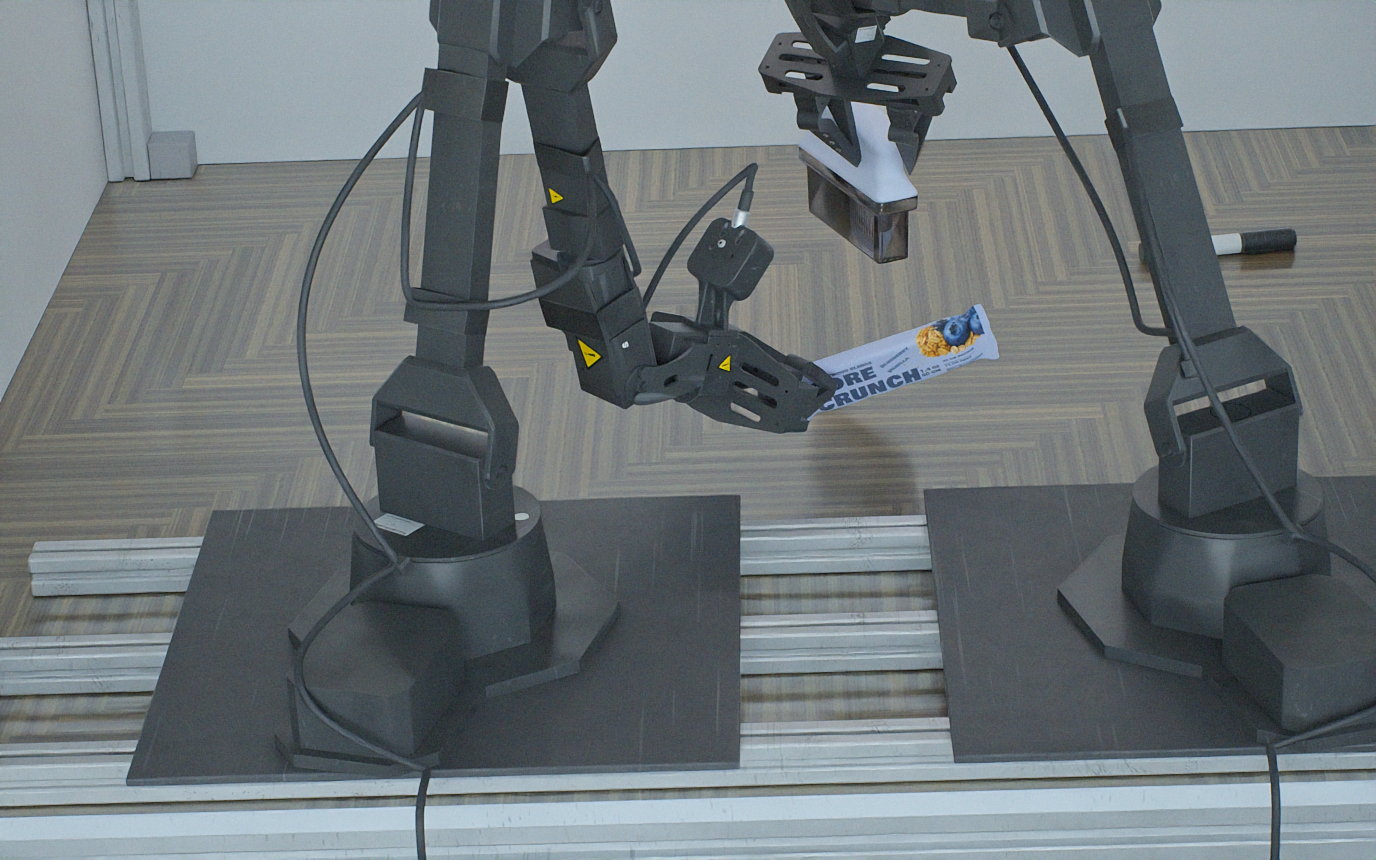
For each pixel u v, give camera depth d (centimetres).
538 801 211.4
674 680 217.4
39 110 289.1
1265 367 218.6
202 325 284.5
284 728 212.0
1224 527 216.0
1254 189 303.4
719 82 316.5
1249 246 288.7
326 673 209.0
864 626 224.3
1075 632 221.1
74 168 302.7
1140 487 221.8
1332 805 210.6
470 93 212.8
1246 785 210.0
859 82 255.7
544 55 218.1
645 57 315.6
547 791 212.5
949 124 317.9
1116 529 234.5
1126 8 217.7
